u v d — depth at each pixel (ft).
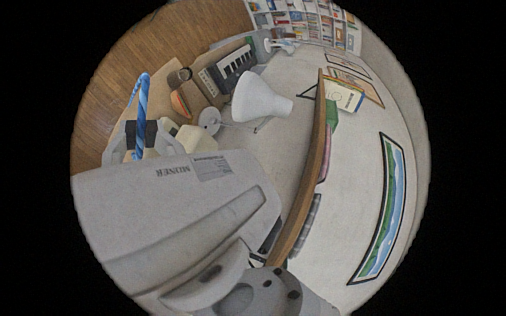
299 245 0.706
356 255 0.721
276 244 1.136
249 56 2.111
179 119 1.327
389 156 0.954
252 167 0.333
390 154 0.948
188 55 2.289
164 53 1.503
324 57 2.620
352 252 0.786
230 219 0.184
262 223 0.215
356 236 0.876
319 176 0.898
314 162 0.885
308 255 1.045
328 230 1.099
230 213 0.192
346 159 1.342
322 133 0.948
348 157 1.339
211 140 0.943
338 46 2.592
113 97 0.839
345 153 1.376
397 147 0.859
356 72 1.909
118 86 0.821
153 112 0.925
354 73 1.911
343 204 1.152
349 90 1.096
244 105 0.666
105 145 1.069
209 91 1.867
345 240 0.933
